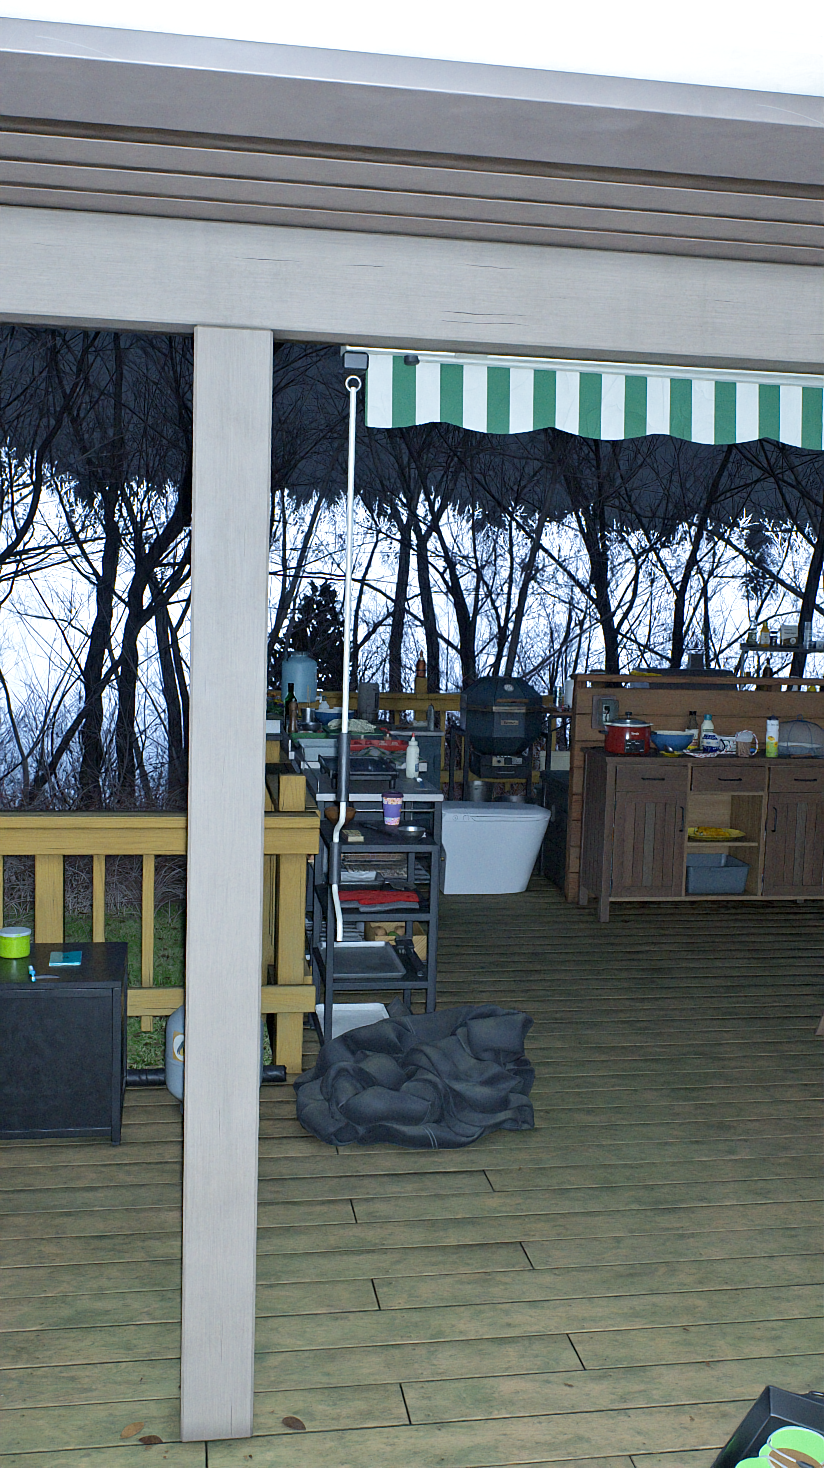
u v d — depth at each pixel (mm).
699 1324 3125
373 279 2447
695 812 7430
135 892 8491
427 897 7418
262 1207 3643
